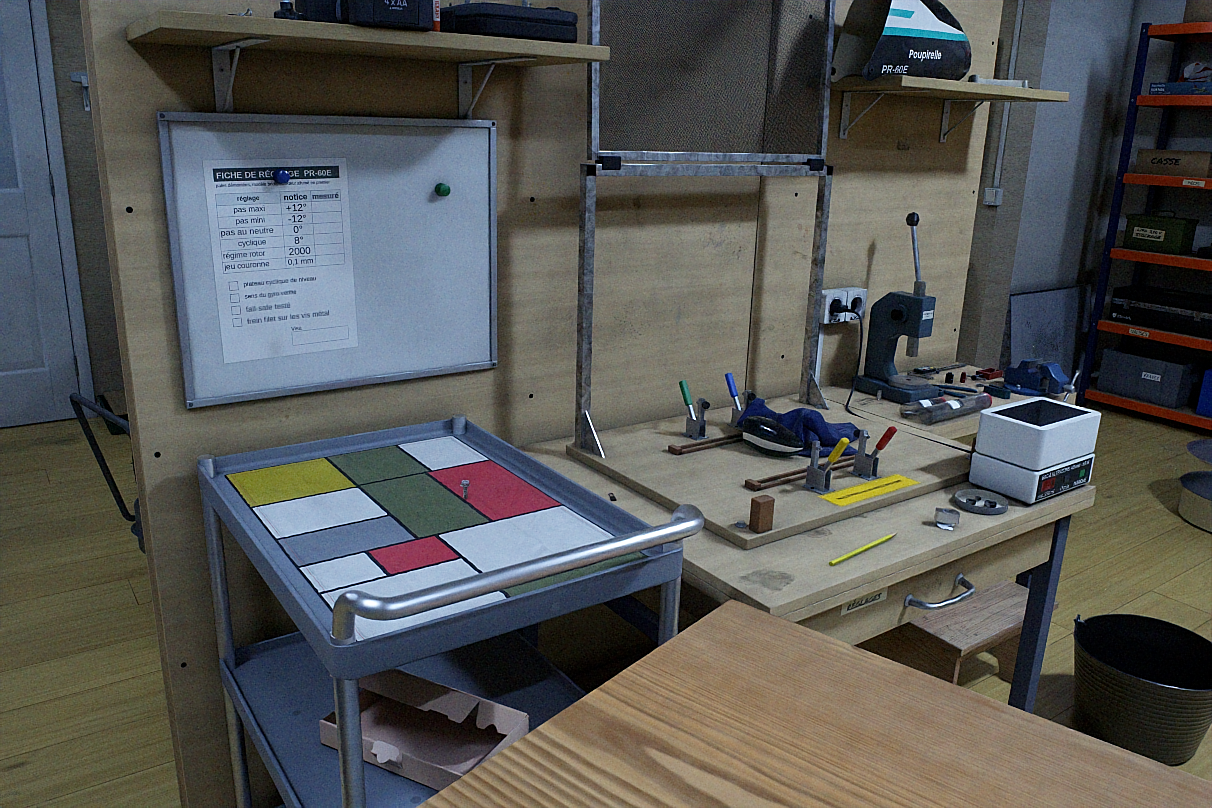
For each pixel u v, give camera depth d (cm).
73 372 412.2
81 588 267.3
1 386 397.1
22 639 239.7
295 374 144.7
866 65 174.1
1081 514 342.5
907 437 177.9
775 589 120.6
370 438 152.0
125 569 279.6
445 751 128.2
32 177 384.2
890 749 83.9
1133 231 454.9
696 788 78.3
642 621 144.4
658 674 94.8
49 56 375.3
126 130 123.5
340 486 134.5
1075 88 458.0
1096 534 325.1
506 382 168.6
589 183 153.2
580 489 131.3
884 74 177.5
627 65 166.1
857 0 182.2
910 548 133.7
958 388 219.4
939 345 242.5
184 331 133.1
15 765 192.4
